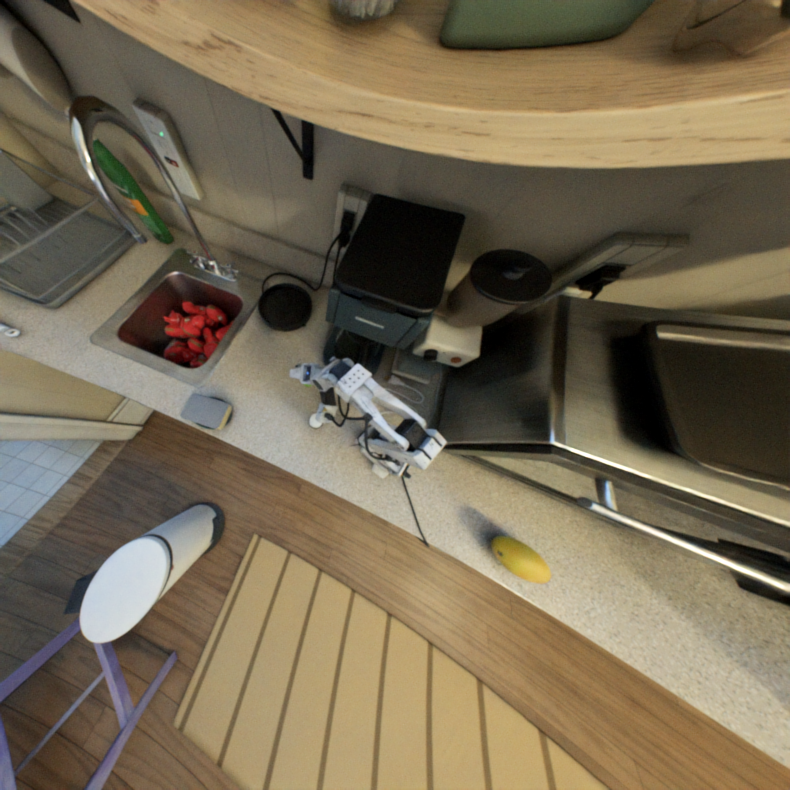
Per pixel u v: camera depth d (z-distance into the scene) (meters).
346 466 0.465
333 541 1.171
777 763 1.060
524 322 0.375
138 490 1.245
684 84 0.169
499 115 0.176
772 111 0.165
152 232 0.667
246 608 1.073
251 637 1.044
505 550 0.385
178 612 1.075
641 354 0.302
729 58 0.173
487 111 0.177
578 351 0.308
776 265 0.373
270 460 0.466
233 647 1.035
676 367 0.298
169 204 0.639
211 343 0.609
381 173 0.385
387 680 1.016
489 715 1.007
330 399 0.343
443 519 0.435
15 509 1.224
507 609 1.113
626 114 0.168
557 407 0.279
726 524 0.261
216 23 0.207
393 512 0.436
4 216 0.668
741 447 0.267
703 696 0.387
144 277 0.642
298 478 1.277
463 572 1.147
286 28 0.210
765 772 1.050
